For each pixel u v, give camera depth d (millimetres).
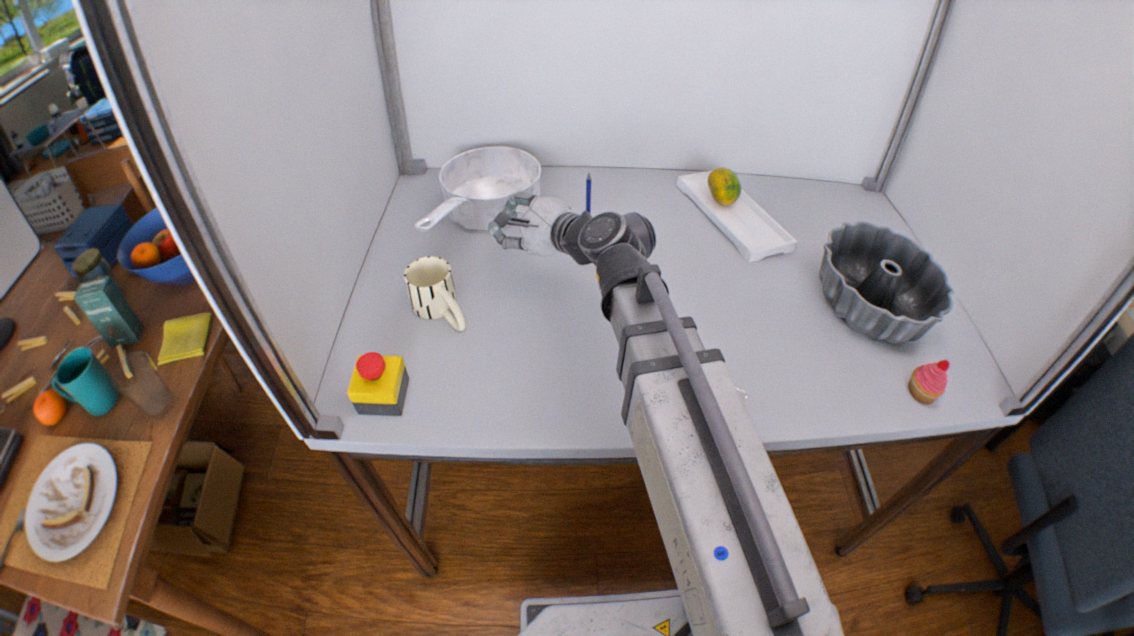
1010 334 757
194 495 1238
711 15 901
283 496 1336
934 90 924
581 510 1372
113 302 692
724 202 1024
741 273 930
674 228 1014
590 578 1240
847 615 1144
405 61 956
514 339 806
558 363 777
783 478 1440
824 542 1295
